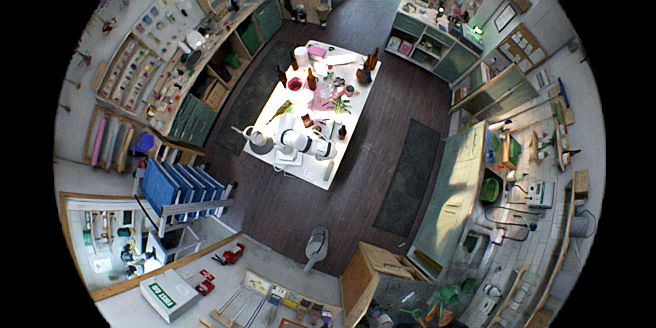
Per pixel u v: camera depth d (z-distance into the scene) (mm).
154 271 525
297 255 1926
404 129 2176
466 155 1482
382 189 2054
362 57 1378
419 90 2279
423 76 2325
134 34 540
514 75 913
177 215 1171
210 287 776
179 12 971
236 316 672
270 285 1056
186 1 942
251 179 2086
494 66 1319
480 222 1312
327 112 1288
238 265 1271
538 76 738
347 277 1599
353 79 1336
